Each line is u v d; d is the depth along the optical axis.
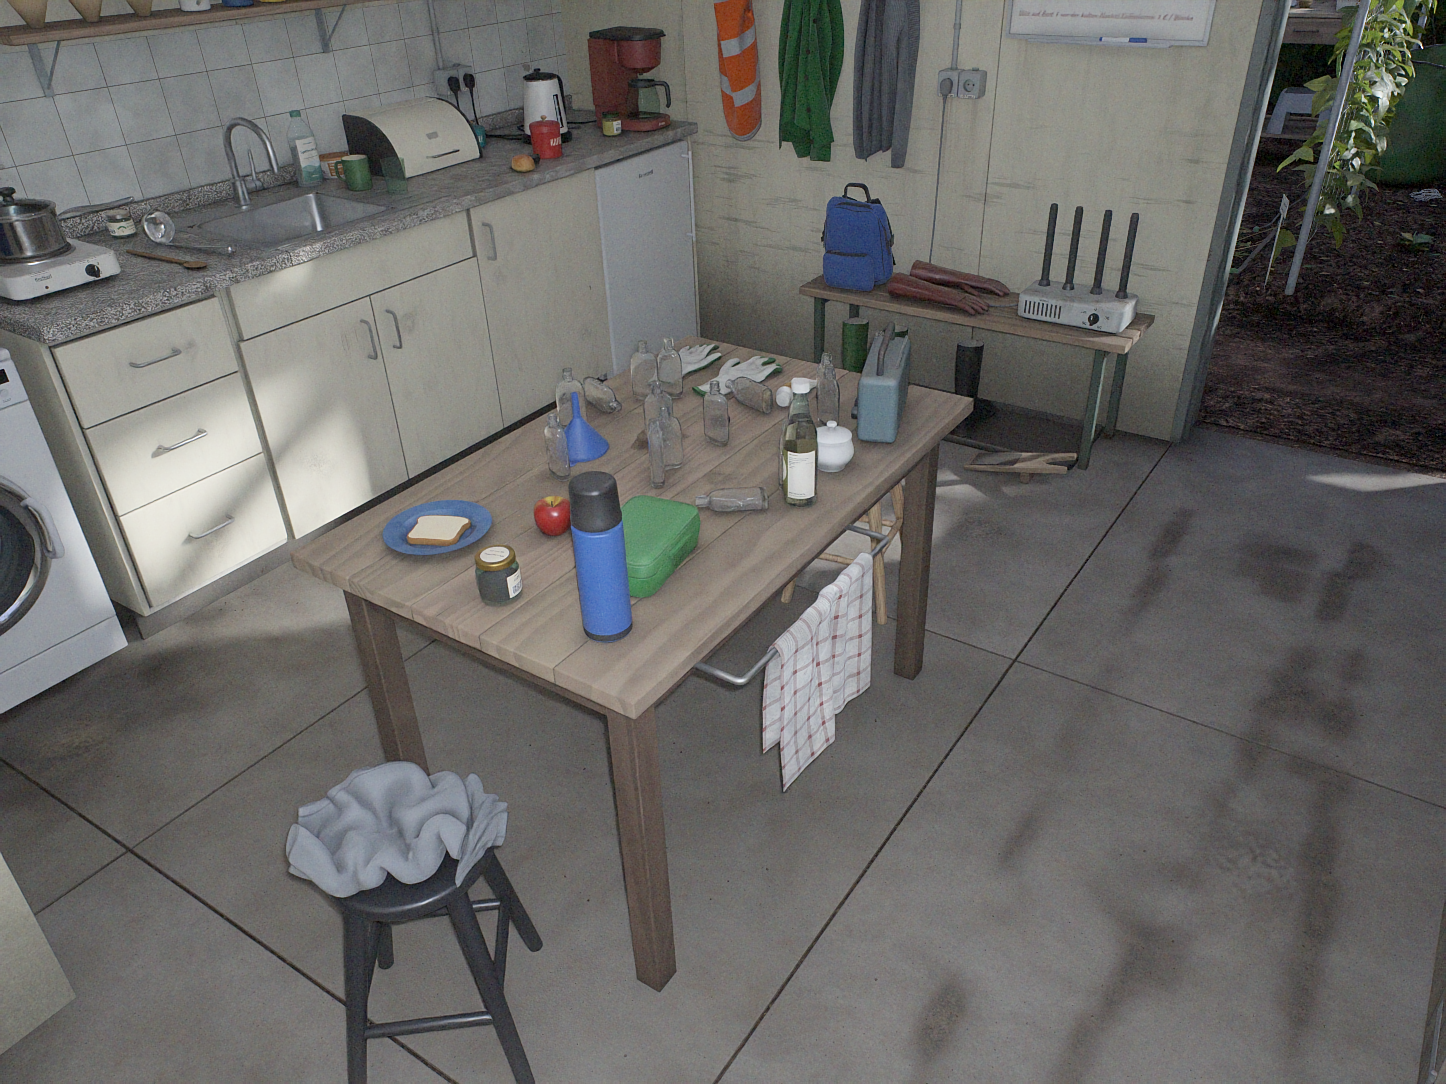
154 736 2.647
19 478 2.595
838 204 3.763
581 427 2.194
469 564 1.880
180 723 2.684
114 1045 1.959
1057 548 3.230
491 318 3.608
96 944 2.142
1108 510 3.407
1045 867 2.221
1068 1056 1.878
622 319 4.193
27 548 2.620
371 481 3.375
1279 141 7.272
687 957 2.064
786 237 4.279
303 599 3.124
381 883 1.621
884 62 3.595
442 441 3.575
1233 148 3.277
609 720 1.696
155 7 3.103
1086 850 2.256
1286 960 2.028
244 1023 1.983
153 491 2.800
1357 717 2.577
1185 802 2.362
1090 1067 1.861
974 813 2.350
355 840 1.648
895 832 2.310
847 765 2.484
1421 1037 1.898
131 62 3.080
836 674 2.026
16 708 2.755
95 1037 1.974
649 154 4.066
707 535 1.937
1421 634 2.836
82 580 2.784
